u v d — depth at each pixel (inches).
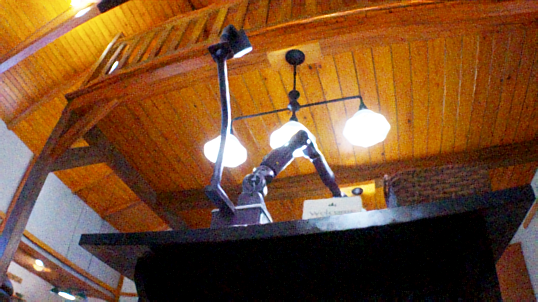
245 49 40.55
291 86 103.21
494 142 114.02
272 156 49.95
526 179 129.11
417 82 97.59
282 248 29.75
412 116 108.84
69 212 289.17
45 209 260.05
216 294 38.96
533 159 108.54
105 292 312.83
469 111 103.92
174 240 31.07
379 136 63.81
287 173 136.86
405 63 92.84
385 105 106.01
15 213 79.07
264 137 121.56
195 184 147.25
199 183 146.88
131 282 336.12
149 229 371.08
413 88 99.54
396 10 80.18
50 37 158.40
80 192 305.70
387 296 32.75
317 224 27.71
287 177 138.35
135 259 35.51
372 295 33.38
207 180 144.26
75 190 293.98
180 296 40.03
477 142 115.00
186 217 171.13
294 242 28.67
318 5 184.75
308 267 32.95
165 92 97.96
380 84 99.76
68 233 282.59
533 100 95.72
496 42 81.89
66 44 207.24
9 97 215.81
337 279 35.40
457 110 104.52
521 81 90.70
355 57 93.21
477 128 109.51
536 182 120.13
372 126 64.71
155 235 32.15
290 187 134.69
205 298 38.99
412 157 124.71
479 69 90.35
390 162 127.55
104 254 35.74
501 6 70.46
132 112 115.41
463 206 24.26
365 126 62.31
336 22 84.78
